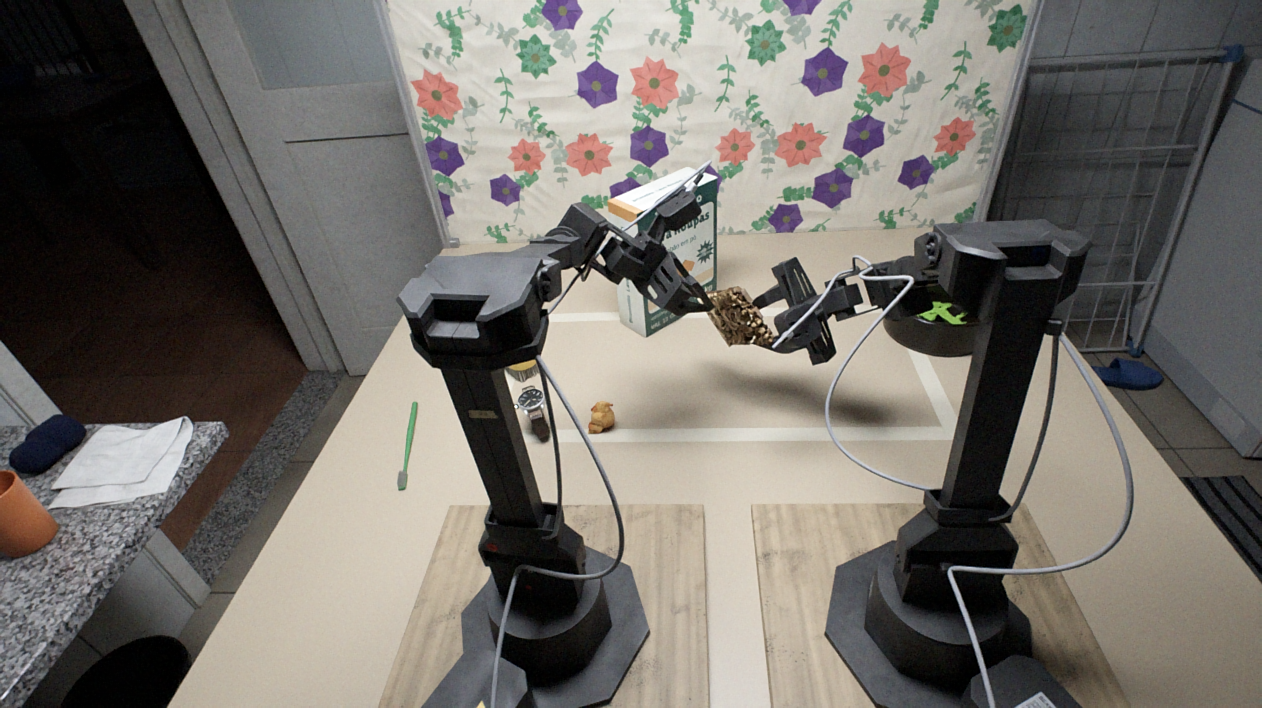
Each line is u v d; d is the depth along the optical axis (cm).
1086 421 95.4
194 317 275.6
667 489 90.5
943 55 123.2
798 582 76.0
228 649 75.8
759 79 127.5
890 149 134.8
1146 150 195.2
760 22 121.2
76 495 93.8
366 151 184.7
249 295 287.4
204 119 183.0
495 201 146.4
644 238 81.7
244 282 297.2
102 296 295.5
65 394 238.6
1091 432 93.7
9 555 85.5
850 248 140.1
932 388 103.2
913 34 121.3
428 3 121.9
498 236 151.9
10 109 275.9
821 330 81.8
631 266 79.5
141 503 92.2
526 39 125.0
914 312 72.9
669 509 85.7
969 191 139.6
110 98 284.1
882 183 139.4
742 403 103.4
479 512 87.4
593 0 120.3
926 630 62.0
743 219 146.2
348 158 185.9
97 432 102.2
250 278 299.8
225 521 185.7
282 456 205.2
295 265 211.9
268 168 186.4
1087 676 65.5
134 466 97.6
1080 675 65.7
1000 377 51.0
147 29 168.9
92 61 510.7
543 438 100.1
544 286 49.5
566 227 68.7
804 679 67.2
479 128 136.2
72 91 294.5
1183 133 191.6
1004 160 188.0
